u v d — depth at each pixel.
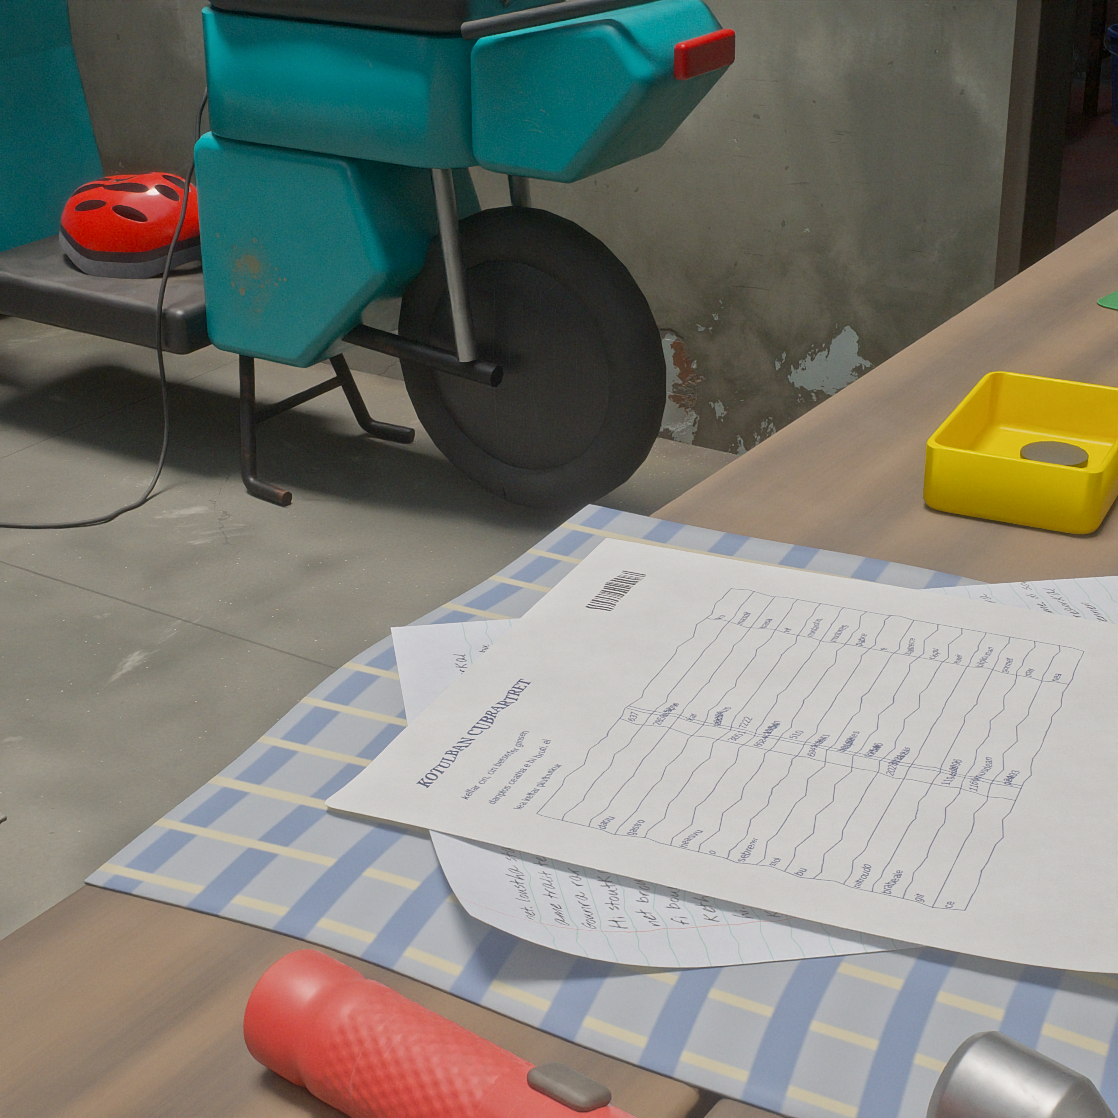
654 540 0.768
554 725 0.636
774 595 0.721
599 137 2.444
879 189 2.797
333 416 3.247
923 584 0.731
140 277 3.020
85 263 3.038
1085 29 5.696
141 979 0.519
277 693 2.393
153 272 3.019
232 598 2.631
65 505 2.920
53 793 2.186
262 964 0.525
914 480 0.825
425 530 2.829
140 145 3.544
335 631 2.542
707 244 2.981
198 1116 0.471
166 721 2.332
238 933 0.538
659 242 3.025
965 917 0.537
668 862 0.562
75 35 3.537
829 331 2.919
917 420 0.888
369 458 3.079
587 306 2.641
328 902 0.549
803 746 0.623
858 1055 0.487
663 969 0.520
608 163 2.535
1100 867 0.559
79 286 2.987
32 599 2.632
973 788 0.599
